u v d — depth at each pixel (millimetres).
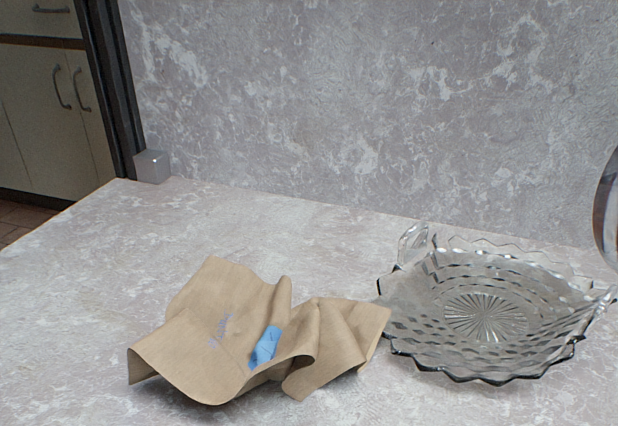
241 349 518
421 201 680
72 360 521
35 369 513
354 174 694
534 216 633
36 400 483
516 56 539
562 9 501
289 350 426
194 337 463
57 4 1752
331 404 468
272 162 732
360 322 511
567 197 605
